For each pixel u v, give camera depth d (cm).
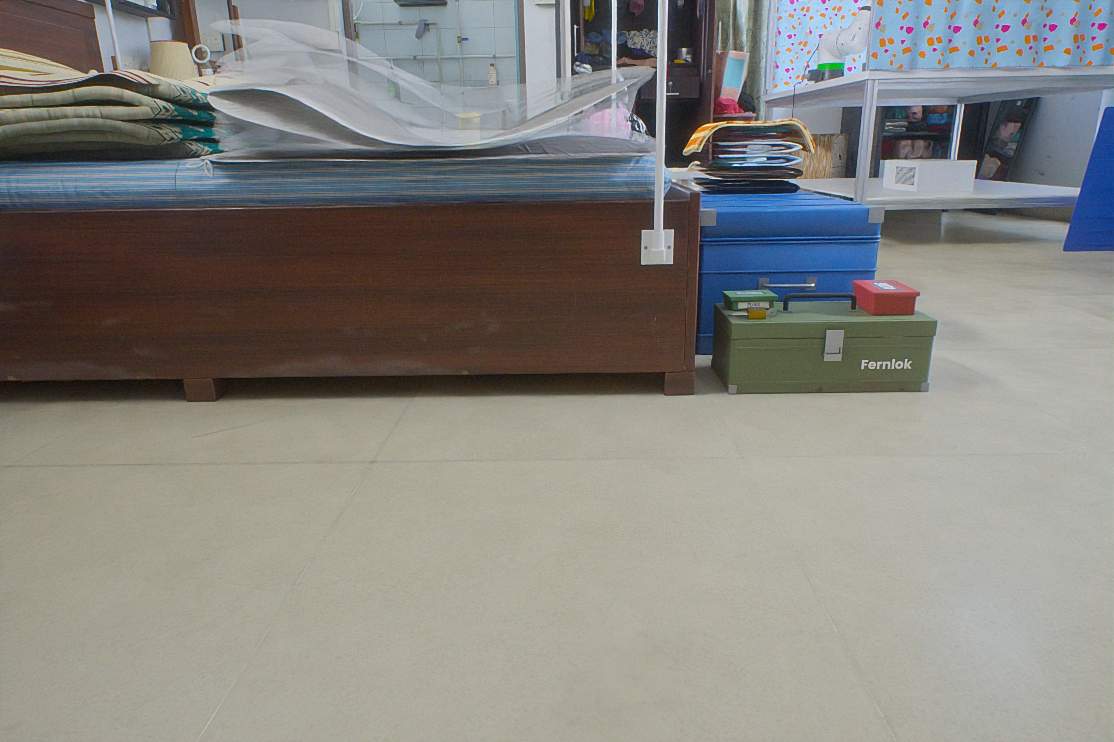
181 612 80.3
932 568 86.0
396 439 126.7
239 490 108.8
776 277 167.2
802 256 165.7
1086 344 176.3
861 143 319.3
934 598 80.4
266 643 75.1
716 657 71.8
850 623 76.5
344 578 86.1
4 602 82.7
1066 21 301.4
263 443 126.0
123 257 138.5
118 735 63.6
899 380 144.7
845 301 158.8
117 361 144.8
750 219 163.4
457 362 144.2
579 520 98.4
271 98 137.4
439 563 88.9
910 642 73.5
